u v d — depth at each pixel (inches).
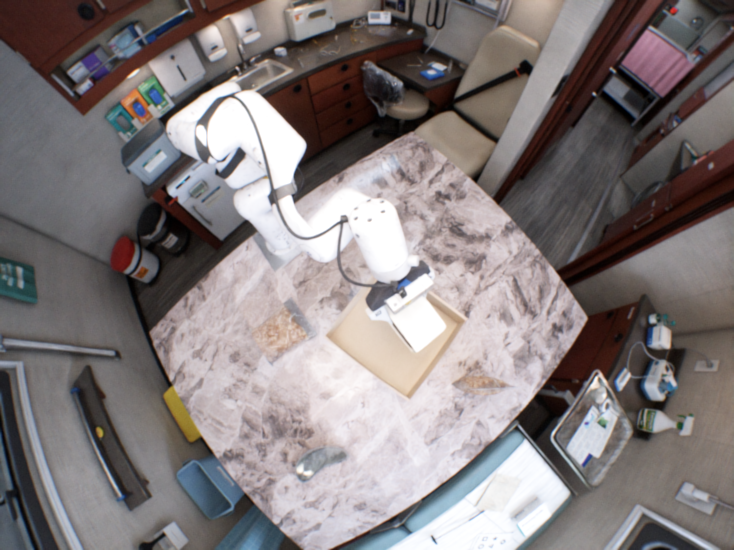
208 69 45.31
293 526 24.92
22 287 23.75
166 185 46.01
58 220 37.69
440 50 59.17
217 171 21.78
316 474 27.64
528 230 74.75
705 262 20.91
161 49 26.85
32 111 19.42
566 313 32.33
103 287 54.72
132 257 59.71
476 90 54.35
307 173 82.02
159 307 70.88
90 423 26.20
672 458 17.12
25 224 29.62
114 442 25.63
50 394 22.16
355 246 35.93
